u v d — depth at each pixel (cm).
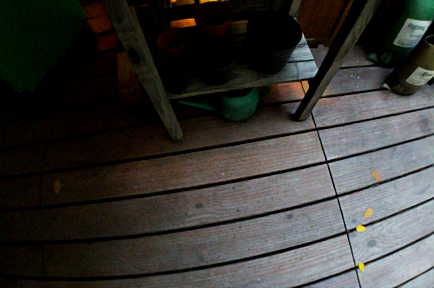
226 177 93.3
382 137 106.0
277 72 81.3
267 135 101.7
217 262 80.4
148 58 51.5
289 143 101.1
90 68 107.7
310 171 97.0
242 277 78.9
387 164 100.9
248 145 99.2
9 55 67.6
